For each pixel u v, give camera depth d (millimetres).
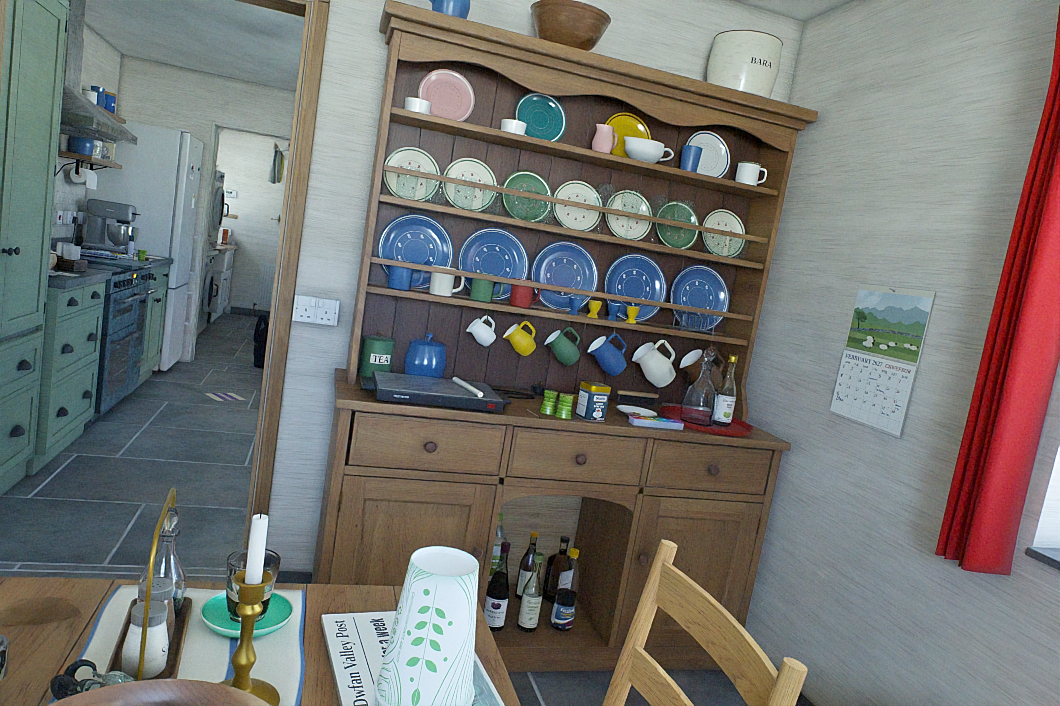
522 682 2299
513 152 2506
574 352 2481
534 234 2576
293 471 2515
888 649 2018
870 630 2088
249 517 2501
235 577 823
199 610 1033
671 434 2334
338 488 2087
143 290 4576
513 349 2627
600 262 2661
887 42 2309
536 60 2270
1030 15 1832
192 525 3034
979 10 1984
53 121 2990
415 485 2148
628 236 2627
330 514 2093
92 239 5059
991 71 1923
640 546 2394
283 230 2374
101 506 3071
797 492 2462
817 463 2385
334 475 2077
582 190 2590
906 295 2104
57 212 4606
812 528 2370
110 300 3884
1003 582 1720
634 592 2418
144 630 825
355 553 2133
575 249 2614
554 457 2251
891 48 2289
